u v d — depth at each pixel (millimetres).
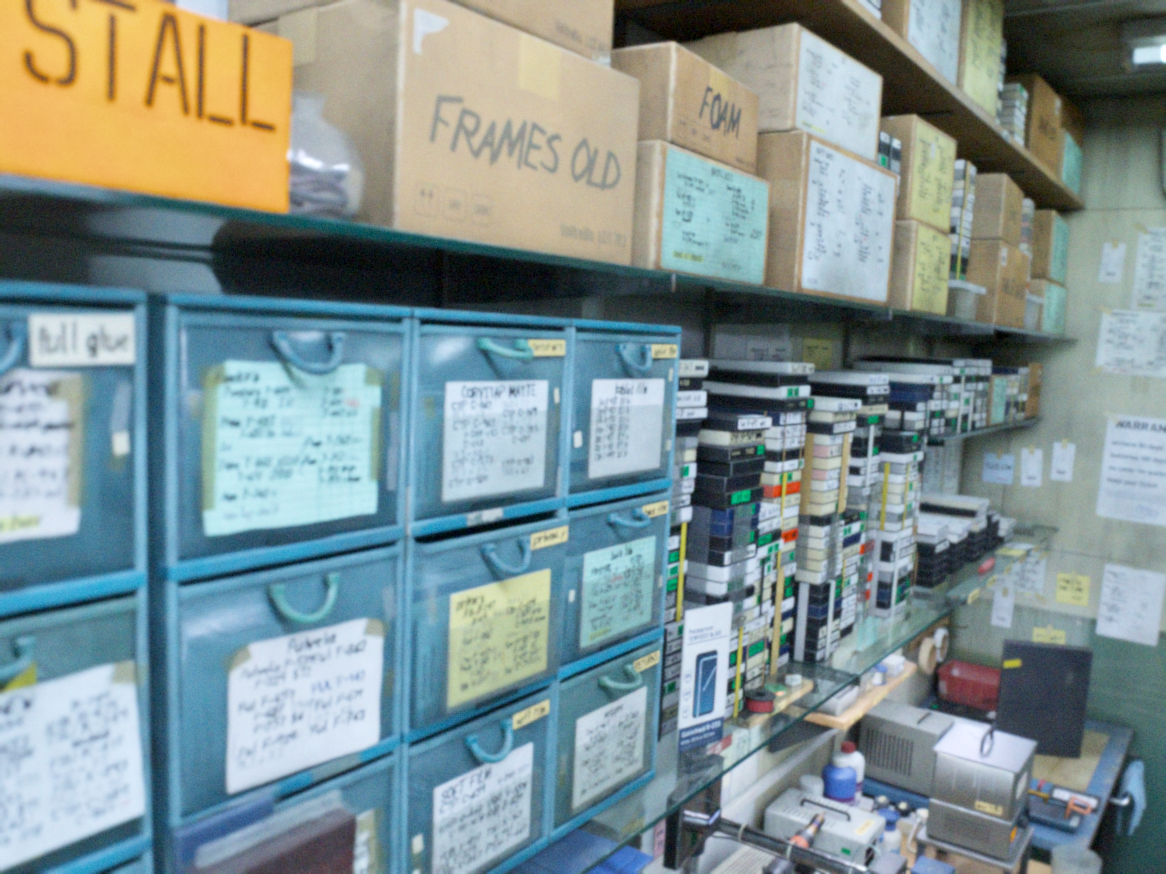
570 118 788
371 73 664
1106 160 2668
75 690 525
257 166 535
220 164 517
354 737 698
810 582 1479
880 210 1373
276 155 545
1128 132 2631
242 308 590
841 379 1661
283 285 902
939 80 1525
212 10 812
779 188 1181
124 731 552
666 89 938
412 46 651
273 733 639
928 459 2648
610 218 845
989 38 1772
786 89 1163
